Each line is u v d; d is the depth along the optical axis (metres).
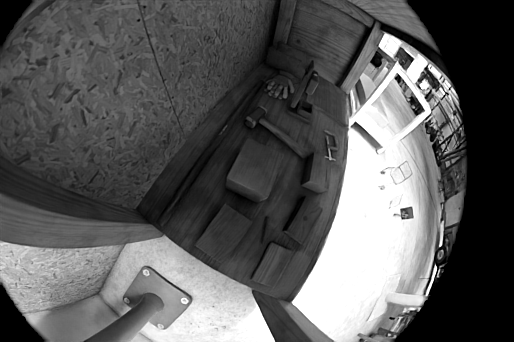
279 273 0.345
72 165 0.217
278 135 0.528
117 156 0.348
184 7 0.220
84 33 0.097
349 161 0.739
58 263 0.183
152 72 0.303
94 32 0.113
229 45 0.502
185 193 0.455
